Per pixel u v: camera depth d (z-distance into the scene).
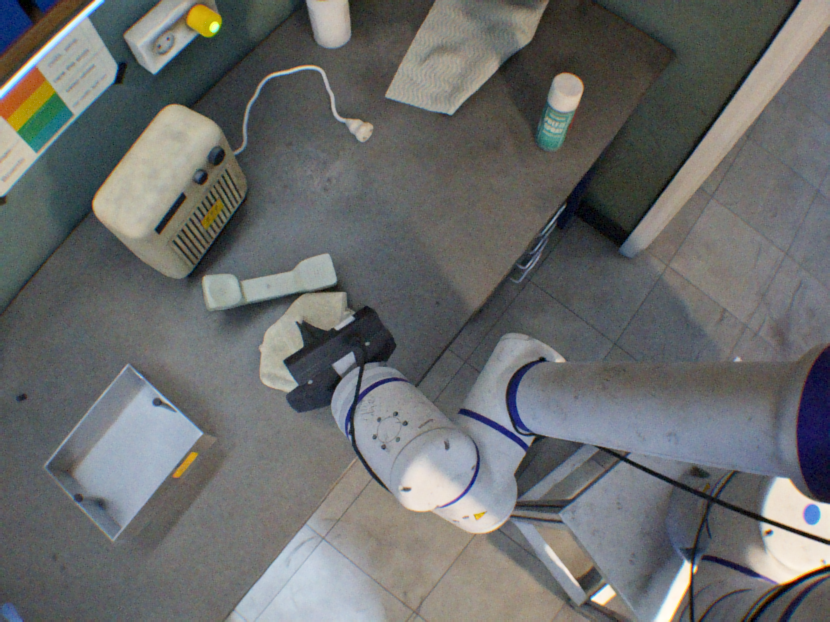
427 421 0.662
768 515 0.734
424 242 1.093
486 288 1.069
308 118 1.166
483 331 1.927
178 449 0.994
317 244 1.094
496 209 1.110
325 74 1.189
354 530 1.767
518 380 0.728
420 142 1.149
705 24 1.103
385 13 1.238
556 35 1.221
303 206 1.115
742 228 2.021
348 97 1.179
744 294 1.954
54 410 1.014
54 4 0.521
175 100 1.131
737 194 2.057
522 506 1.482
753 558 0.737
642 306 1.946
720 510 0.854
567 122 1.053
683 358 1.897
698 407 0.457
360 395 0.716
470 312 1.057
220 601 0.929
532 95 1.178
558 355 0.783
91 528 0.959
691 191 1.607
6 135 0.843
